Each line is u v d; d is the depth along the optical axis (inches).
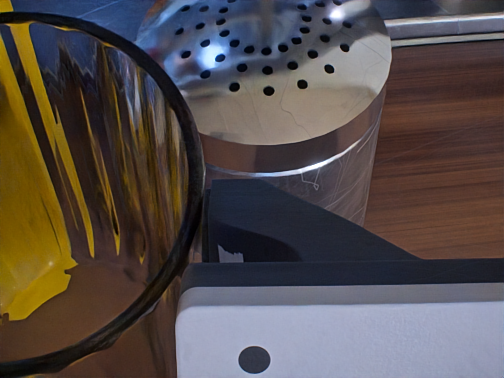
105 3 14.80
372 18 10.21
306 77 9.49
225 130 9.37
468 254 12.64
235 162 9.61
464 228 12.89
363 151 10.33
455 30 14.81
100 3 14.80
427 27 14.69
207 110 9.42
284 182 9.88
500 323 3.39
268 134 9.33
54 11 14.71
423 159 13.57
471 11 14.68
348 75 9.62
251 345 3.41
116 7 14.74
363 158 10.46
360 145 10.13
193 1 10.14
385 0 14.81
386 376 3.46
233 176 9.83
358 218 11.58
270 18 9.79
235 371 3.44
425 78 14.48
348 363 3.44
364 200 11.47
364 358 3.43
